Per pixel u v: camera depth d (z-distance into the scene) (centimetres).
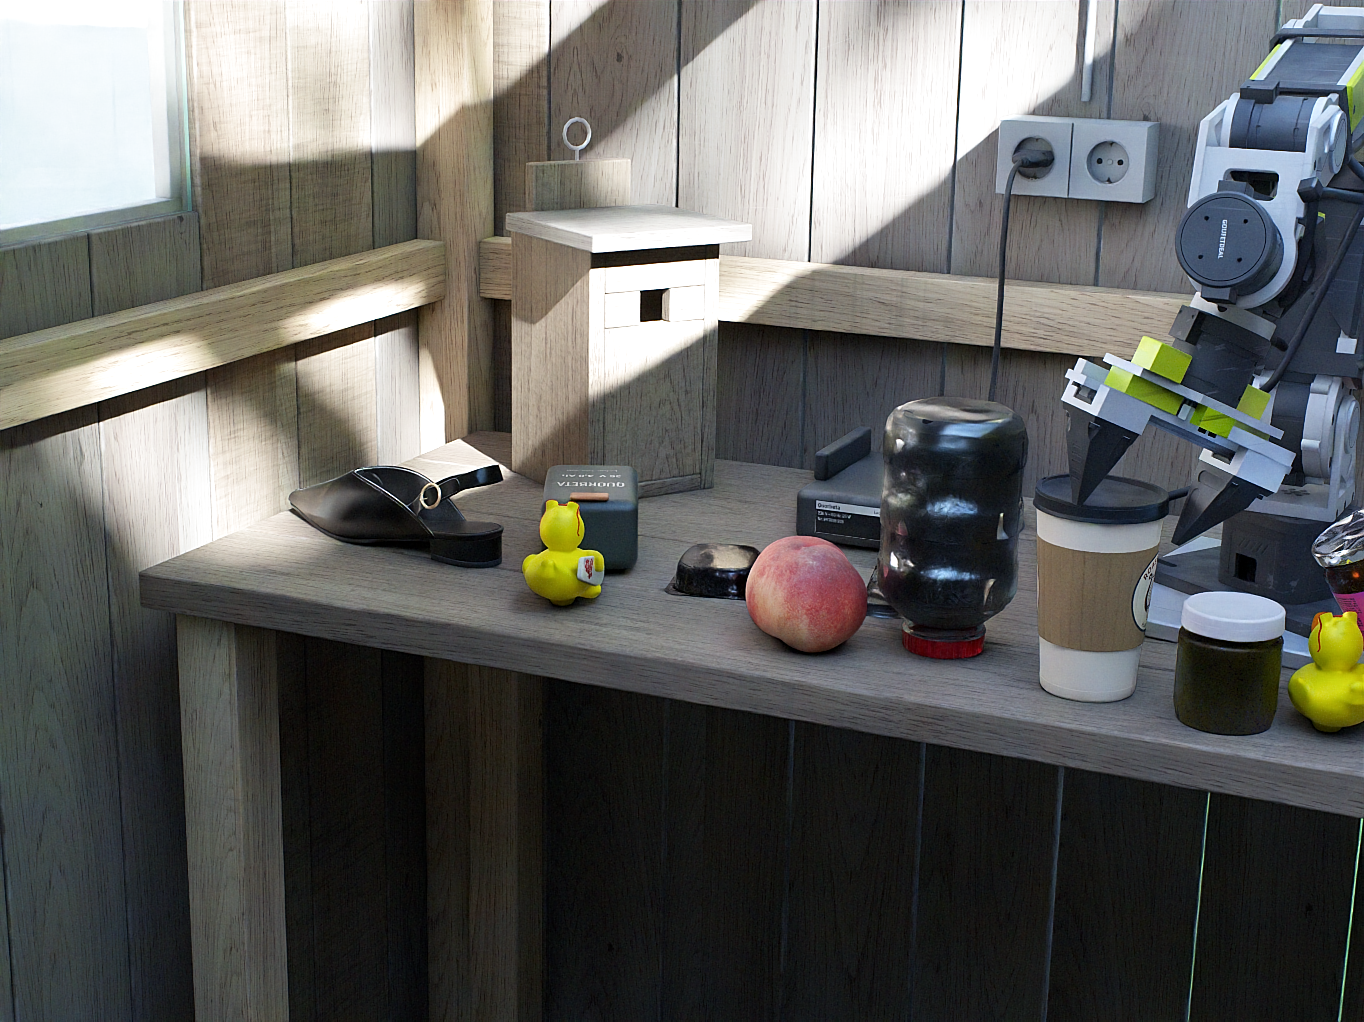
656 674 159.1
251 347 192.5
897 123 205.2
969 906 222.2
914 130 204.7
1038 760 148.3
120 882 190.6
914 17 202.0
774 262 211.7
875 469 193.7
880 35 203.8
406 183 219.9
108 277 178.6
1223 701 144.5
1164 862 212.2
